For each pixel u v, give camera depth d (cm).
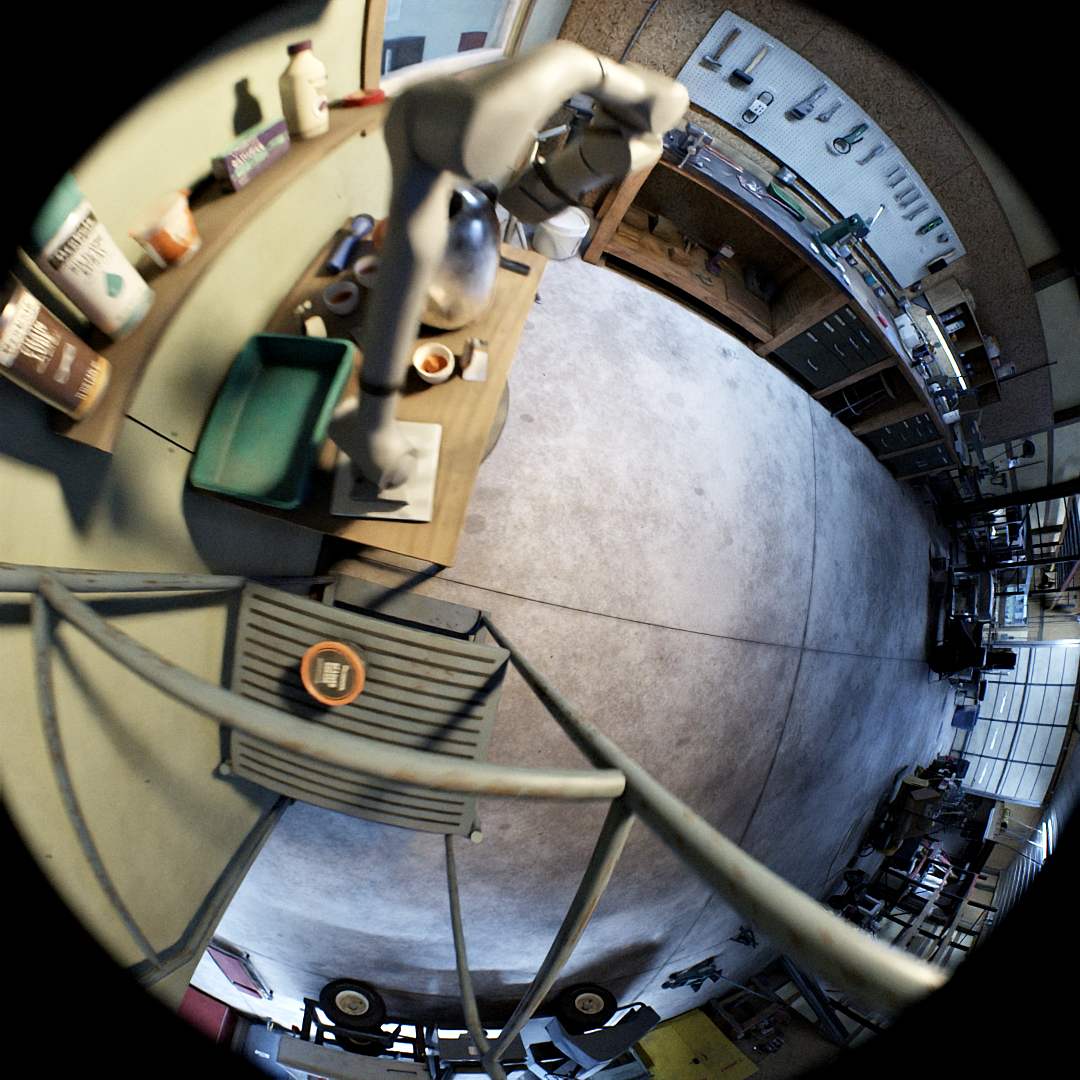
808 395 220.8
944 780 242.3
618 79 9.6
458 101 7.7
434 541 50.8
